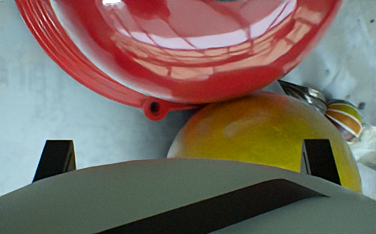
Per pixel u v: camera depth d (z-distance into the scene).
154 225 0.069
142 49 0.217
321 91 0.290
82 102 0.265
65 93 0.262
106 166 0.092
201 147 0.231
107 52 0.219
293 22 0.225
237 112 0.235
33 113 0.261
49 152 0.119
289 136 0.225
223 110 0.239
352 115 0.277
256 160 0.220
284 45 0.227
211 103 0.251
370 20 0.290
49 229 0.080
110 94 0.260
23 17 0.248
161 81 0.224
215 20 0.216
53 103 0.262
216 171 0.088
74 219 0.080
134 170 0.088
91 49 0.222
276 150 0.222
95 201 0.083
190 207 0.075
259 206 0.078
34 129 0.262
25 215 0.084
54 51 0.252
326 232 0.080
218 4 0.216
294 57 0.233
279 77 0.238
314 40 0.235
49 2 0.225
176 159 0.092
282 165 0.219
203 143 0.231
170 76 0.223
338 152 0.231
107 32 0.215
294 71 0.285
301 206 0.083
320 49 0.286
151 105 0.272
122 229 0.068
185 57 0.219
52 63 0.259
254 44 0.223
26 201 0.087
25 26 0.254
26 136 0.262
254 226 0.078
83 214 0.081
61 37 0.245
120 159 0.273
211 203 0.076
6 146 0.260
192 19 0.215
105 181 0.087
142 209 0.080
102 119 0.268
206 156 0.228
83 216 0.081
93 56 0.224
